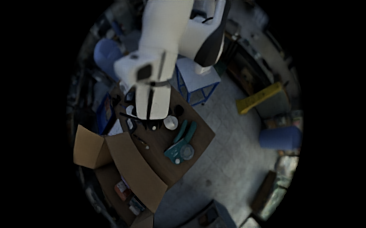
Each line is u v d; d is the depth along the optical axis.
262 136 1.026
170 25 0.062
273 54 0.415
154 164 0.361
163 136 0.395
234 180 0.950
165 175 0.350
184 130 0.372
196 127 0.382
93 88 1.321
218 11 0.063
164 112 0.199
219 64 1.176
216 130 1.141
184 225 0.655
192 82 0.567
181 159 0.335
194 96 1.248
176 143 0.354
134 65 0.063
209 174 0.994
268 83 0.599
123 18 1.183
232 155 1.055
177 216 0.787
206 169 1.013
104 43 0.339
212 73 0.595
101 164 0.206
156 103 0.166
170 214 0.794
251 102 0.890
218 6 0.056
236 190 0.895
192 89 0.553
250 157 1.033
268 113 0.916
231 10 0.476
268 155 1.010
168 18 0.053
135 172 0.224
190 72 0.588
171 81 1.301
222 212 0.595
